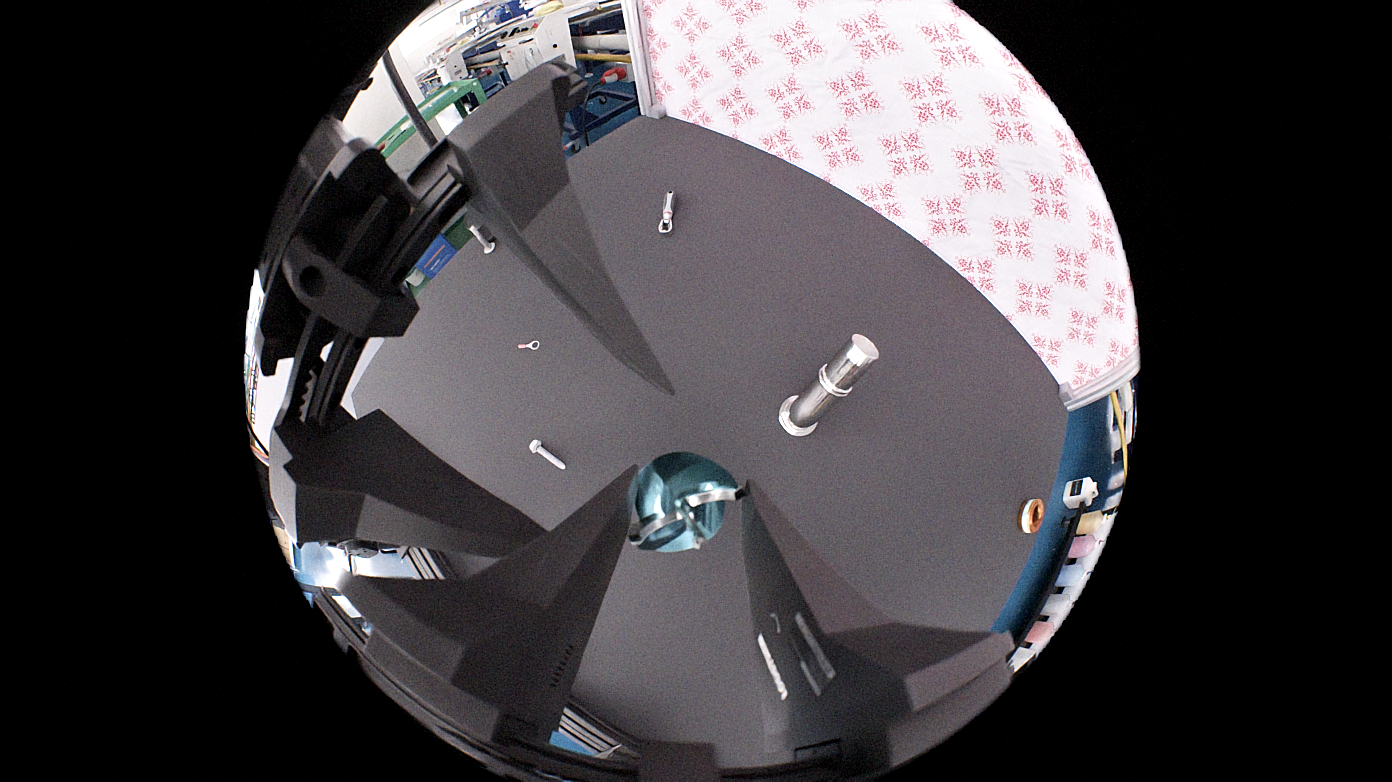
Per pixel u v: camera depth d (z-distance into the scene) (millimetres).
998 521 279
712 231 454
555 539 56
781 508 322
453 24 3838
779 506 323
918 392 354
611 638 277
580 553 54
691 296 416
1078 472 798
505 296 438
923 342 376
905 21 152
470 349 411
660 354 390
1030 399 331
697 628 280
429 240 59
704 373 379
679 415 363
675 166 516
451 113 2572
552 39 923
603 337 79
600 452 353
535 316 421
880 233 444
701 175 502
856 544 300
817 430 348
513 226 54
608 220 475
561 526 60
